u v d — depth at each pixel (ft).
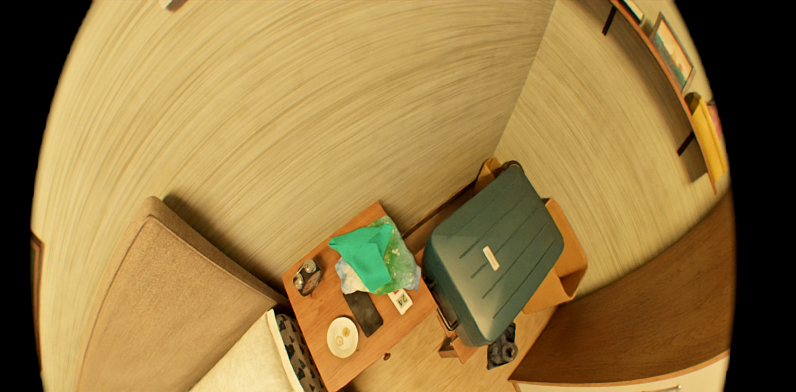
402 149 2.555
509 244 2.391
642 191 1.568
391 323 2.484
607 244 2.565
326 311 2.525
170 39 0.480
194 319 1.617
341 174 2.234
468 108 2.677
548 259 2.336
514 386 3.889
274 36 0.918
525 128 3.437
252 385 1.969
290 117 1.409
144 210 0.767
